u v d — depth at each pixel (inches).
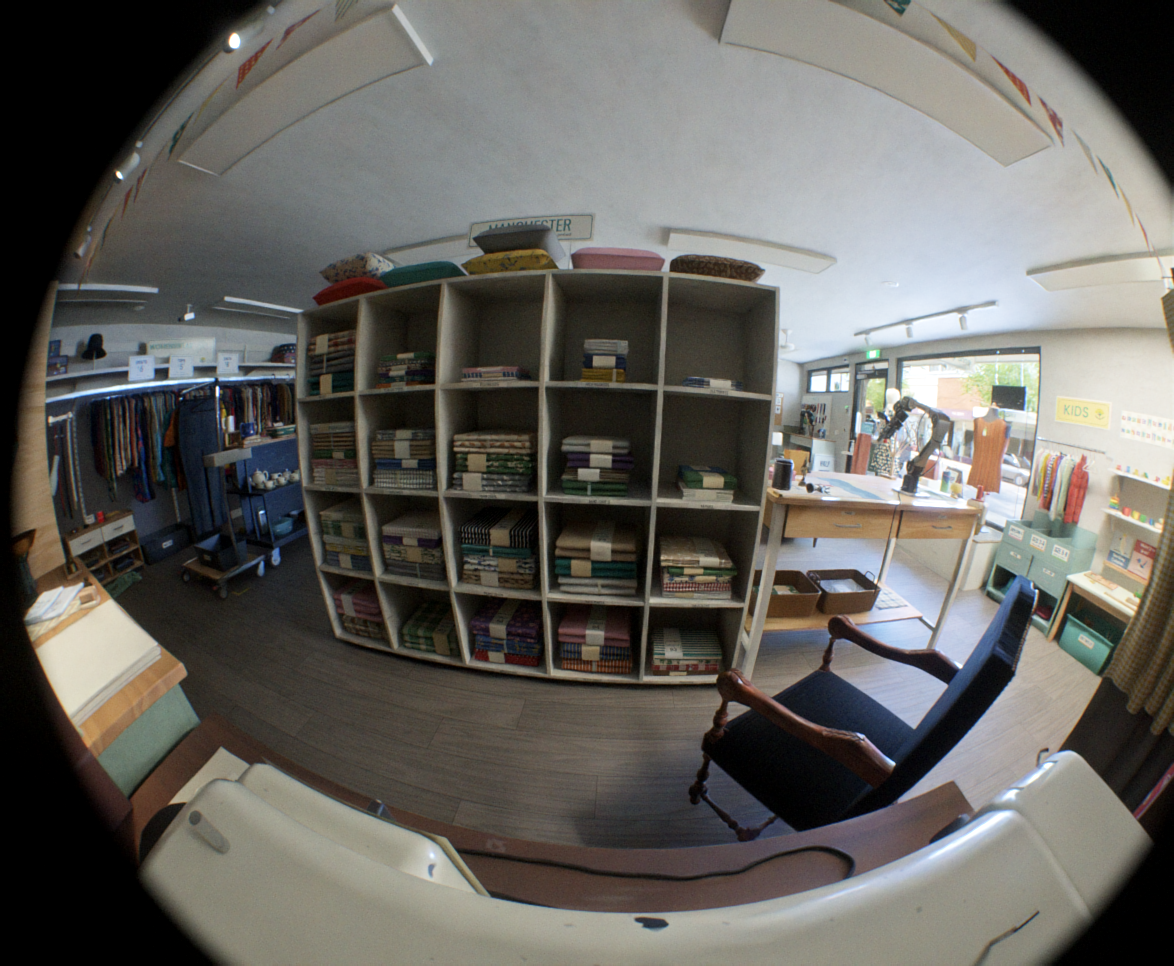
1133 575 35.24
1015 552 75.15
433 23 13.01
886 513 52.42
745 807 36.29
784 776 26.89
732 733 33.38
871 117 26.43
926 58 11.02
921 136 25.56
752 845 10.35
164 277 32.27
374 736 40.40
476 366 58.56
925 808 9.88
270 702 37.91
